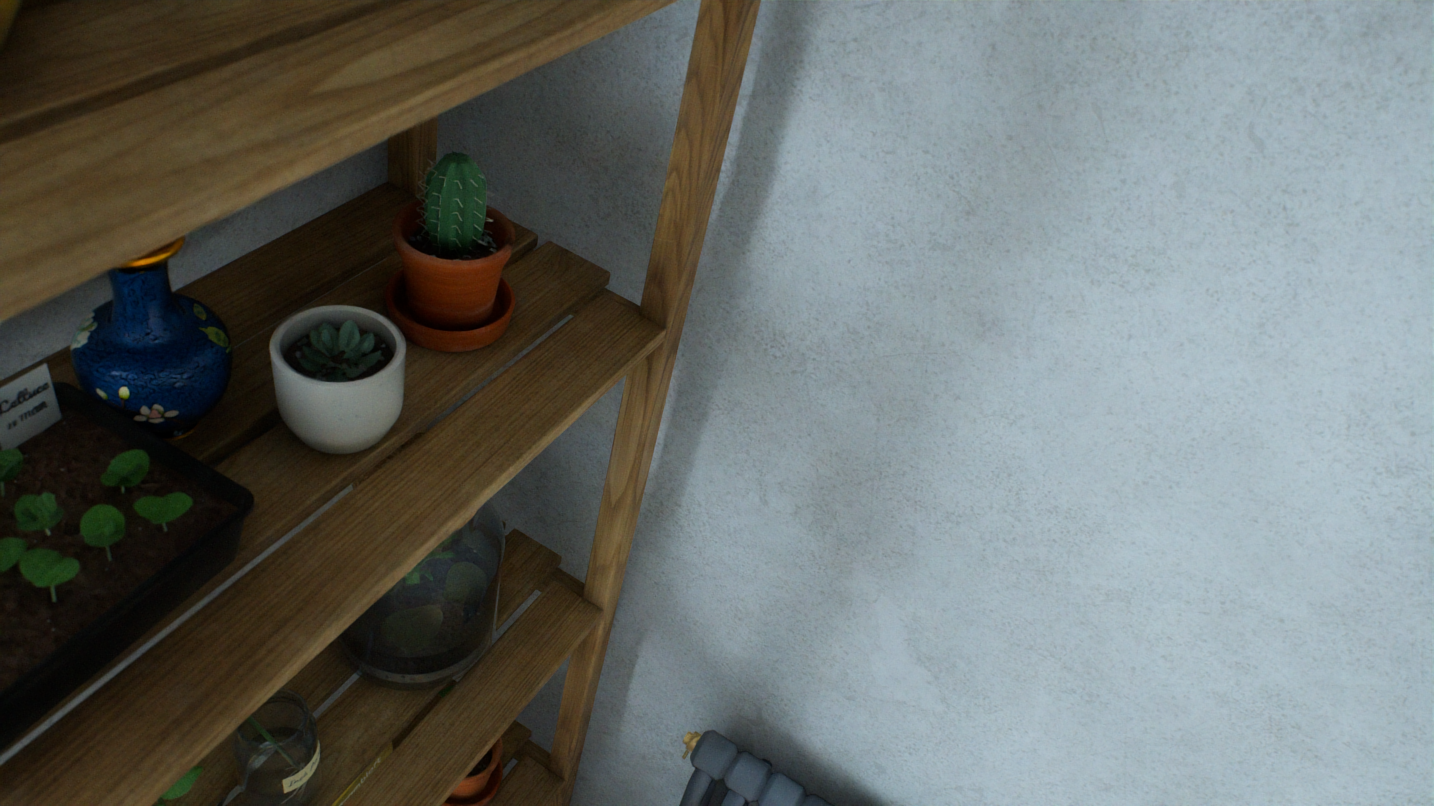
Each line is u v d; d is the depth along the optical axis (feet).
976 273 2.752
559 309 2.918
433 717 3.393
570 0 1.866
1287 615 2.837
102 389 2.103
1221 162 2.324
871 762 4.045
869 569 3.508
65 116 1.341
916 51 2.523
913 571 3.416
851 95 2.661
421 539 2.260
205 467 2.065
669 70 2.879
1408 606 2.656
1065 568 3.114
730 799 4.046
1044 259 2.641
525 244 3.113
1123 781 3.453
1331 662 2.847
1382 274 2.285
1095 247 2.562
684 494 3.759
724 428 3.491
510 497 4.280
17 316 2.399
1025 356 2.810
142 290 2.060
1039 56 2.392
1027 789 3.698
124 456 2.011
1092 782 3.525
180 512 1.938
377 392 2.258
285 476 2.306
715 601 3.992
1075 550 3.062
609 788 5.150
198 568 1.996
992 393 2.920
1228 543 2.809
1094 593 3.110
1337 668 2.847
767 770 4.031
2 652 1.756
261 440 2.364
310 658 2.043
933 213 2.722
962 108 2.541
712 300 3.230
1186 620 3.003
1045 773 3.612
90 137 1.287
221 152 1.321
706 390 3.440
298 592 2.104
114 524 1.884
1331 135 2.194
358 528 2.246
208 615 2.027
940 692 3.654
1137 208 2.464
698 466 3.648
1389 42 2.062
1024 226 2.621
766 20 2.666
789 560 3.674
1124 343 2.655
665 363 3.078
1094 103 2.388
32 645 1.774
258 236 2.952
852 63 2.616
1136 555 2.970
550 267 3.048
